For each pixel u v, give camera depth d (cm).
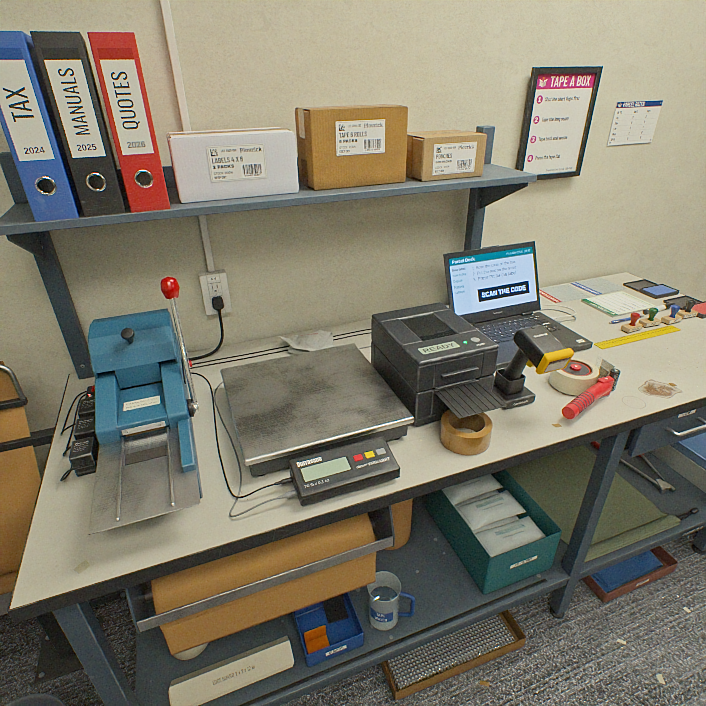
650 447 122.2
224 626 98.9
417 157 117.4
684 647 148.1
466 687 139.4
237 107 116.5
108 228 118.8
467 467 96.6
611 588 164.7
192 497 80.4
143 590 96.4
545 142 149.3
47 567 78.2
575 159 156.3
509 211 159.0
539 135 147.4
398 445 102.7
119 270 124.3
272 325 147.4
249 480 94.4
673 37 150.4
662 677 140.8
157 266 127.2
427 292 162.5
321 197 106.9
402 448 101.8
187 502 79.4
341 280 148.7
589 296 169.7
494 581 138.9
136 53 83.8
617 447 119.9
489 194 141.0
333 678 123.9
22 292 118.6
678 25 149.0
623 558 153.8
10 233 89.2
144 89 86.6
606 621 155.6
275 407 104.4
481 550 136.2
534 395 113.8
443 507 155.0
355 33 118.1
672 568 168.2
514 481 157.7
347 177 112.2
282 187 107.4
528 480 180.0
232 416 102.3
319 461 91.4
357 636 125.3
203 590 93.6
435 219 150.4
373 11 117.3
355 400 106.2
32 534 84.0
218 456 100.6
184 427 94.2
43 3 95.8
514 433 105.5
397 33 121.5
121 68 84.0
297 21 112.6
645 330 146.7
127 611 161.1
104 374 101.2
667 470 183.6
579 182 163.7
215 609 95.5
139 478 84.4
